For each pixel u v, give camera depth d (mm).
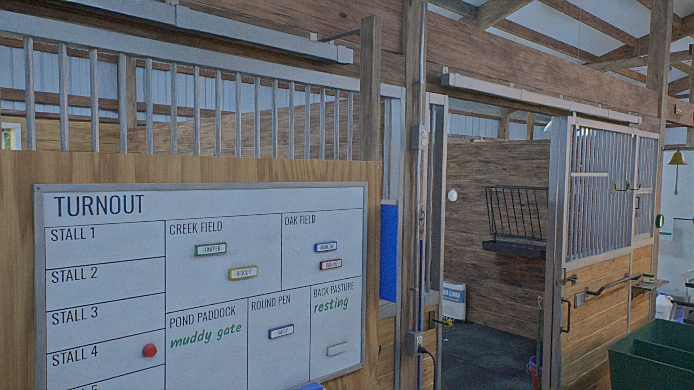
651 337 3691
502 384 4378
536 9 6410
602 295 3727
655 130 4544
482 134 9622
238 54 1624
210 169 1200
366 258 1585
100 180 1034
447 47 2423
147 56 1431
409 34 2181
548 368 3337
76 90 4782
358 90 1995
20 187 942
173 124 1505
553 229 3281
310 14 1844
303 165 1392
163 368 1136
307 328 1419
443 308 6208
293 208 1361
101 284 1036
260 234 1293
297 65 1788
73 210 993
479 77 2585
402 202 2217
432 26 2335
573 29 7253
